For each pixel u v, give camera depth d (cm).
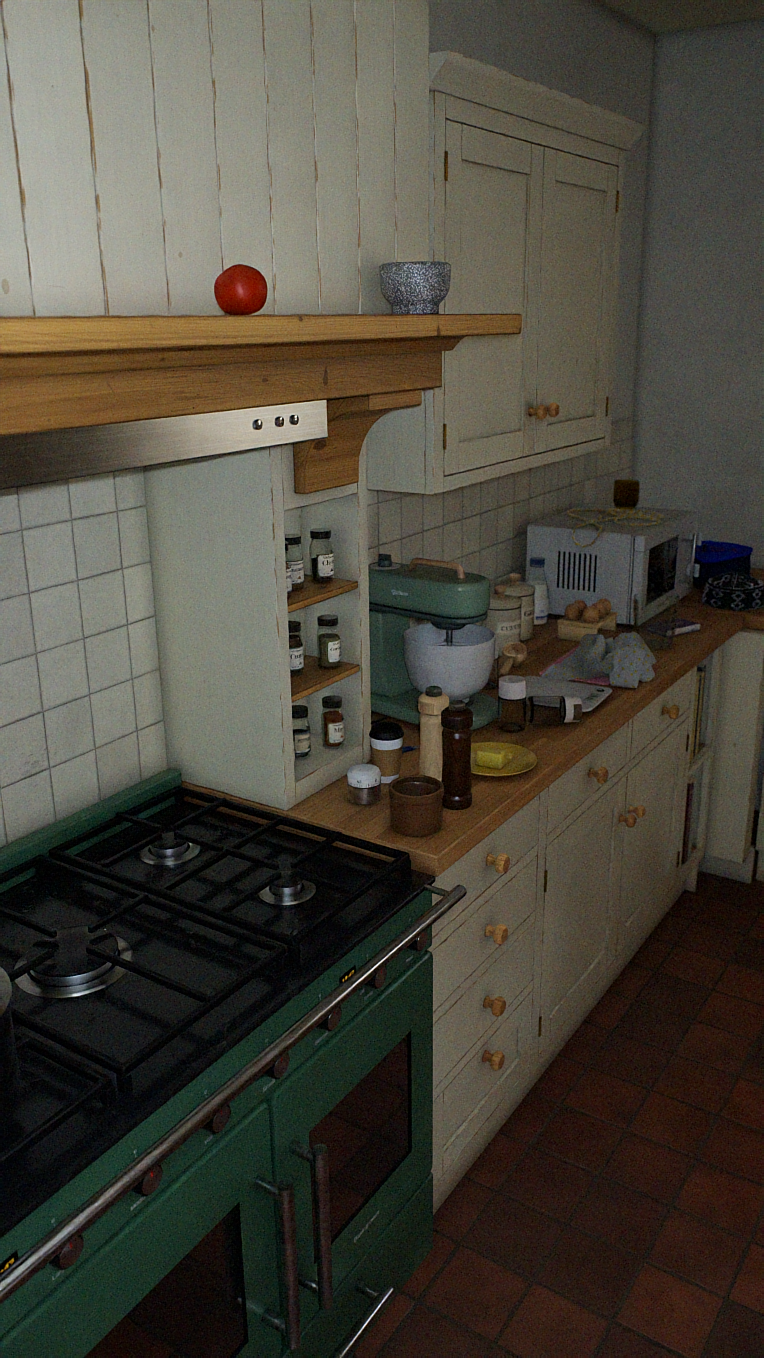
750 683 317.2
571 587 311.1
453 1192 226.9
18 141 111.4
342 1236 170.8
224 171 136.6
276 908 168.4
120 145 122.4
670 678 266.9
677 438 379.7
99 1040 138.0
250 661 189.5
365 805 196.3
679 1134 241.9
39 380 115.9
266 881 168.2
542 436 251.0
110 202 122.5
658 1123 245.3
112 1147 122.3
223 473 181.4
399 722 236.7
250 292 128.8
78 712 188.0
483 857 201.5
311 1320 167.4
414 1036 180.7
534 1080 258.1
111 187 122.3
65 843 183.0
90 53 117.0
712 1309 199.1
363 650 207.4
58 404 118.5
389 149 165.0
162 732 206.6
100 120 119.5
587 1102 252.3
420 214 174.8
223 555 186.4
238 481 180.1
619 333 363.4
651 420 383.1
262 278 130.0
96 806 191.2
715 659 317.1
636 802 275.7
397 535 265.5
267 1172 149.5
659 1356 190.3
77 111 116.8
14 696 175.9
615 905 272.3
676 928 323.5
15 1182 115.2
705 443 374.7
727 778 329.1
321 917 158.8
